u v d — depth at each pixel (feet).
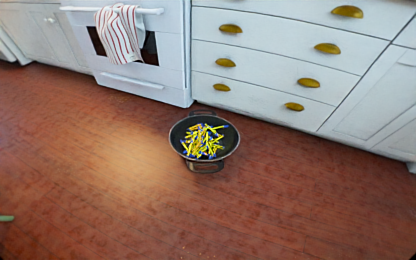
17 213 2.210
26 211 2.243
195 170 2.575
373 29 1.691
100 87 4.611
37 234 2.043
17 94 4.340
